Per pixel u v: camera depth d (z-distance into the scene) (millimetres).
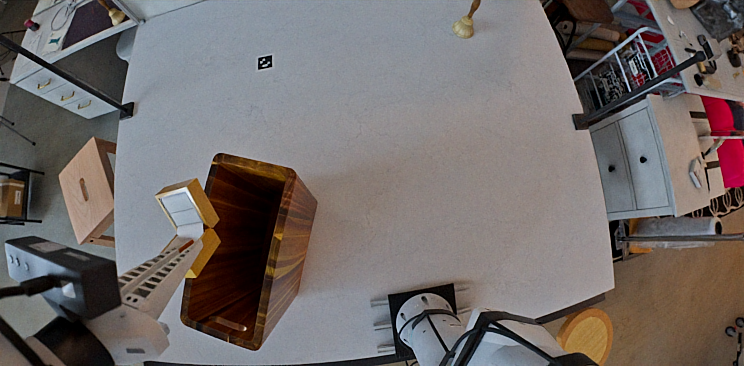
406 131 781
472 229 748
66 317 114
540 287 730
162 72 783
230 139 757
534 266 739
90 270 104
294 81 791
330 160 759
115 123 1550
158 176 730
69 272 98
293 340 683
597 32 1556
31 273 102
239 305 510
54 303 107
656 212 918
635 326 1486
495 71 827
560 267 741
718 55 305
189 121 760
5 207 1124
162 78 779
